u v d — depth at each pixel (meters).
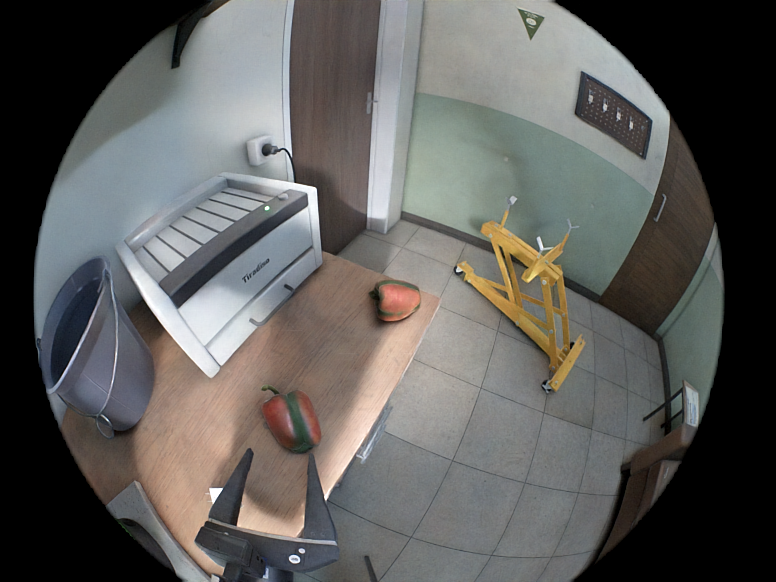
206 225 0.420
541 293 1.694
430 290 1.636
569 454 0.898
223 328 0.388
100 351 0.206
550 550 0.517
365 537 0.698
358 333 0.487
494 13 0.664
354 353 0.457
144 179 0.384
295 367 0.429
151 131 0.328
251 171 0.708
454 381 1.222
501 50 0.893
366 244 1.916
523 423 1.054
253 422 0.352
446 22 0.878
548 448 0.944
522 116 1.174
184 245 0.380
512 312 1.435
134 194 0.375
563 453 0.910
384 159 1.596
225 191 0.529
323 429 0.360
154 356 0.396
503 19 0.677
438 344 1.368
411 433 1.039
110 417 0.222
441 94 1.329
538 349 1.360
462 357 1.318
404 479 0.892
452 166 1.673
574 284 1.710
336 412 0.381
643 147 0.718
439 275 1.736
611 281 1.489
